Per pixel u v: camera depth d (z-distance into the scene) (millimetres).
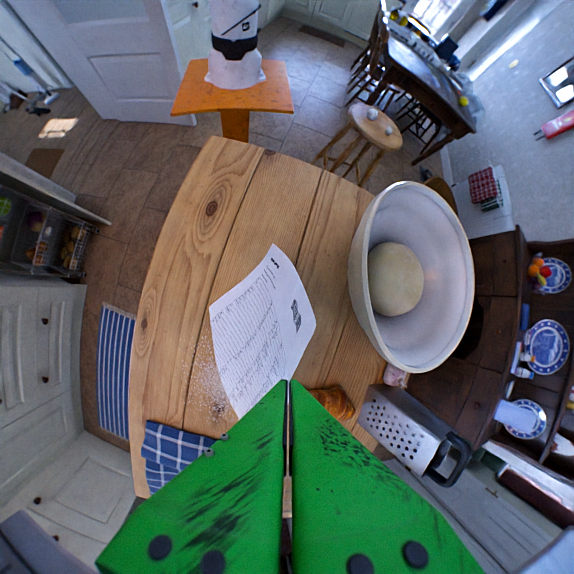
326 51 1277
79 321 861
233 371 232
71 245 758
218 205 283
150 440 231
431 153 1130
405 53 559
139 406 252
